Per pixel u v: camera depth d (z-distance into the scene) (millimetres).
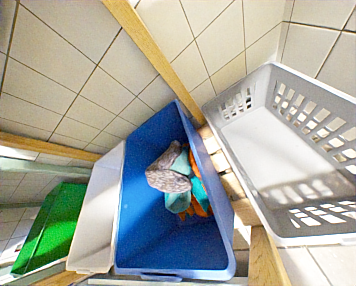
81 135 551
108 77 363
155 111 526
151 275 205
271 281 133
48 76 327
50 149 523
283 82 366
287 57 387
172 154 414
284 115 436
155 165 444
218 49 365
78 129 516
